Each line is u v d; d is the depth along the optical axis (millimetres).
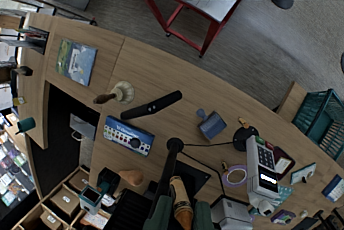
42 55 452
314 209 494
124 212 294
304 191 464
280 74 1123
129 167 540
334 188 383
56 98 614
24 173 1137
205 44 731
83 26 395
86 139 1694
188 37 1170
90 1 1146
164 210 87
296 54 1025
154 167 520
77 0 1006
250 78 1192
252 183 252
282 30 985
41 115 552
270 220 546
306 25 896
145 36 1217
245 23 1042
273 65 1112
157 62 405
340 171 401
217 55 1181
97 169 579
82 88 467
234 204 497
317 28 867
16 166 1145
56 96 608
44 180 1009
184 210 94
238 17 1036
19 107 580
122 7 1145
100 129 507
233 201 515
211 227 71
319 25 847
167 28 990
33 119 569
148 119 463
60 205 1136
